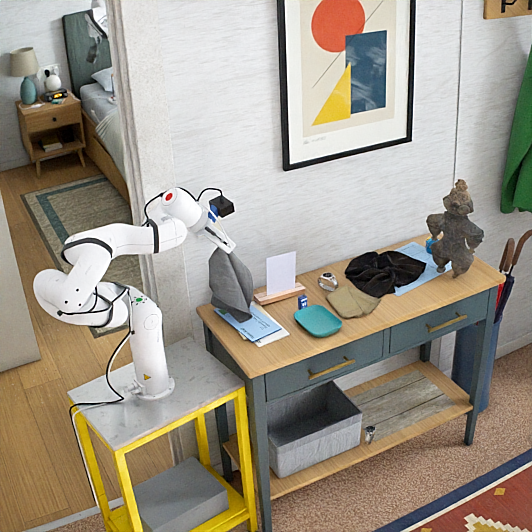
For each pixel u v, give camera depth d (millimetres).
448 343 3196
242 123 2257
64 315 1924
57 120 5299
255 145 2313
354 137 2463
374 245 2733
